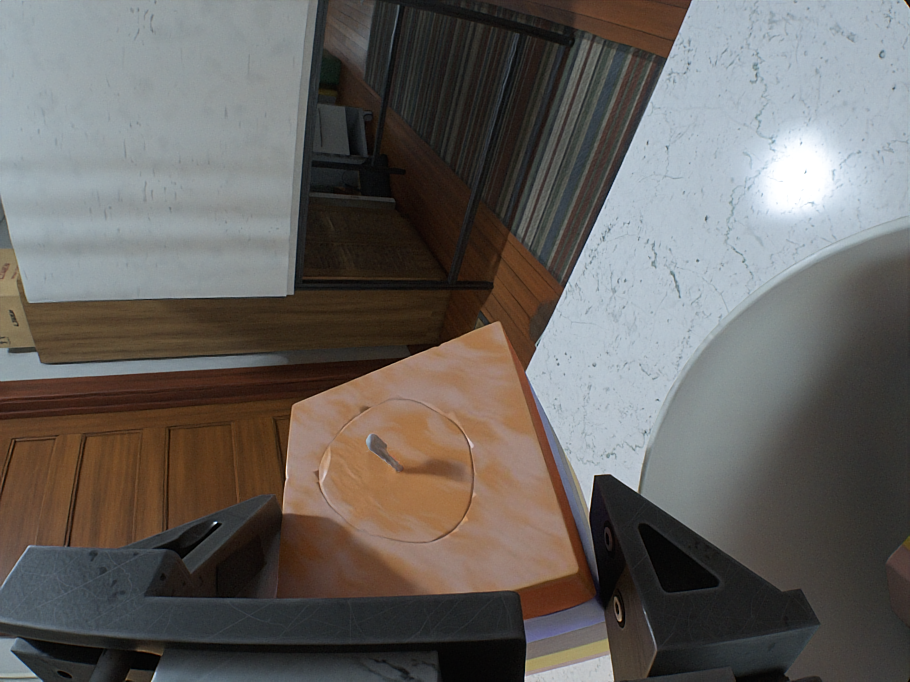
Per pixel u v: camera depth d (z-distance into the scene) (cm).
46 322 185.3
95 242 140.8
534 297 185.0
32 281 140.4
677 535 10.2
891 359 21.2
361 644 6.3
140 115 125.0
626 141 138.6
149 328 204.5
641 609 8.9
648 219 43.5
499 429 11.7
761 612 8.4
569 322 54.3
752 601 8.6
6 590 7.1
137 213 140.8
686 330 40.5
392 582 10.4
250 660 6.4
